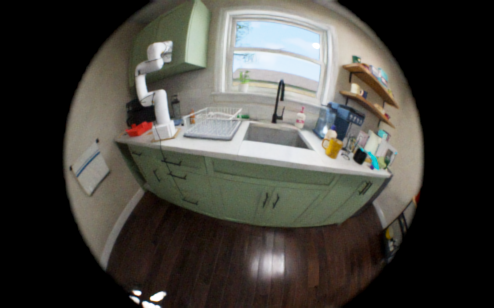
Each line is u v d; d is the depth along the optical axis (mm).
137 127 652
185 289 320
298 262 599
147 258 435
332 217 703
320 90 732
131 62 371
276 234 883
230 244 793
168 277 367
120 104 565
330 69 540
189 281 408
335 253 552
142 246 516
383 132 440
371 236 456
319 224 797
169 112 1012
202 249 713
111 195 530
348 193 507
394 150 328
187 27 287
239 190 610
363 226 664
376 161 387
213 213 869
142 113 701
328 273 384
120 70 348
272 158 417
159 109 444
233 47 644
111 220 426
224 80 835
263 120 894
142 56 372
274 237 857
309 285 348
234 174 538
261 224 860
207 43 564
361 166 395
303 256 641
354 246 504
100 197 357
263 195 592
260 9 298
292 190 536
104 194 427
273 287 419
